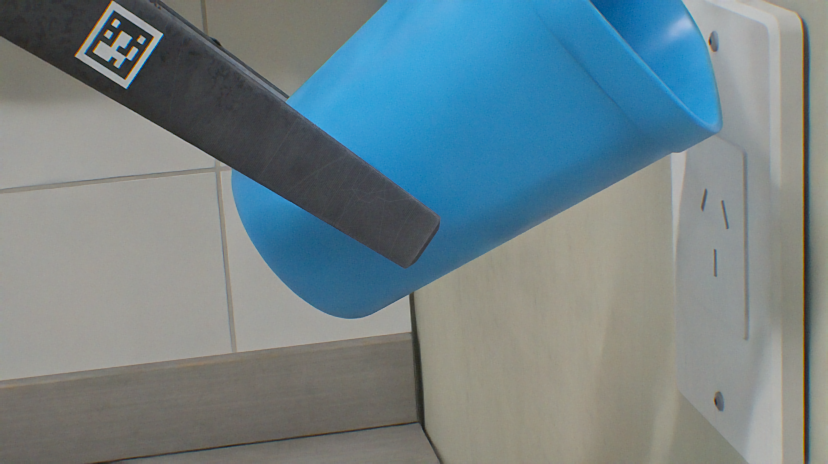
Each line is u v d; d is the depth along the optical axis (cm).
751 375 44.1
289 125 36.7
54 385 94.4
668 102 36.9
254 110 36.3
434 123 37.9
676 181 48.3
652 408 56.0
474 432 85.4
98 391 94.9
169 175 93.6
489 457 82.4
